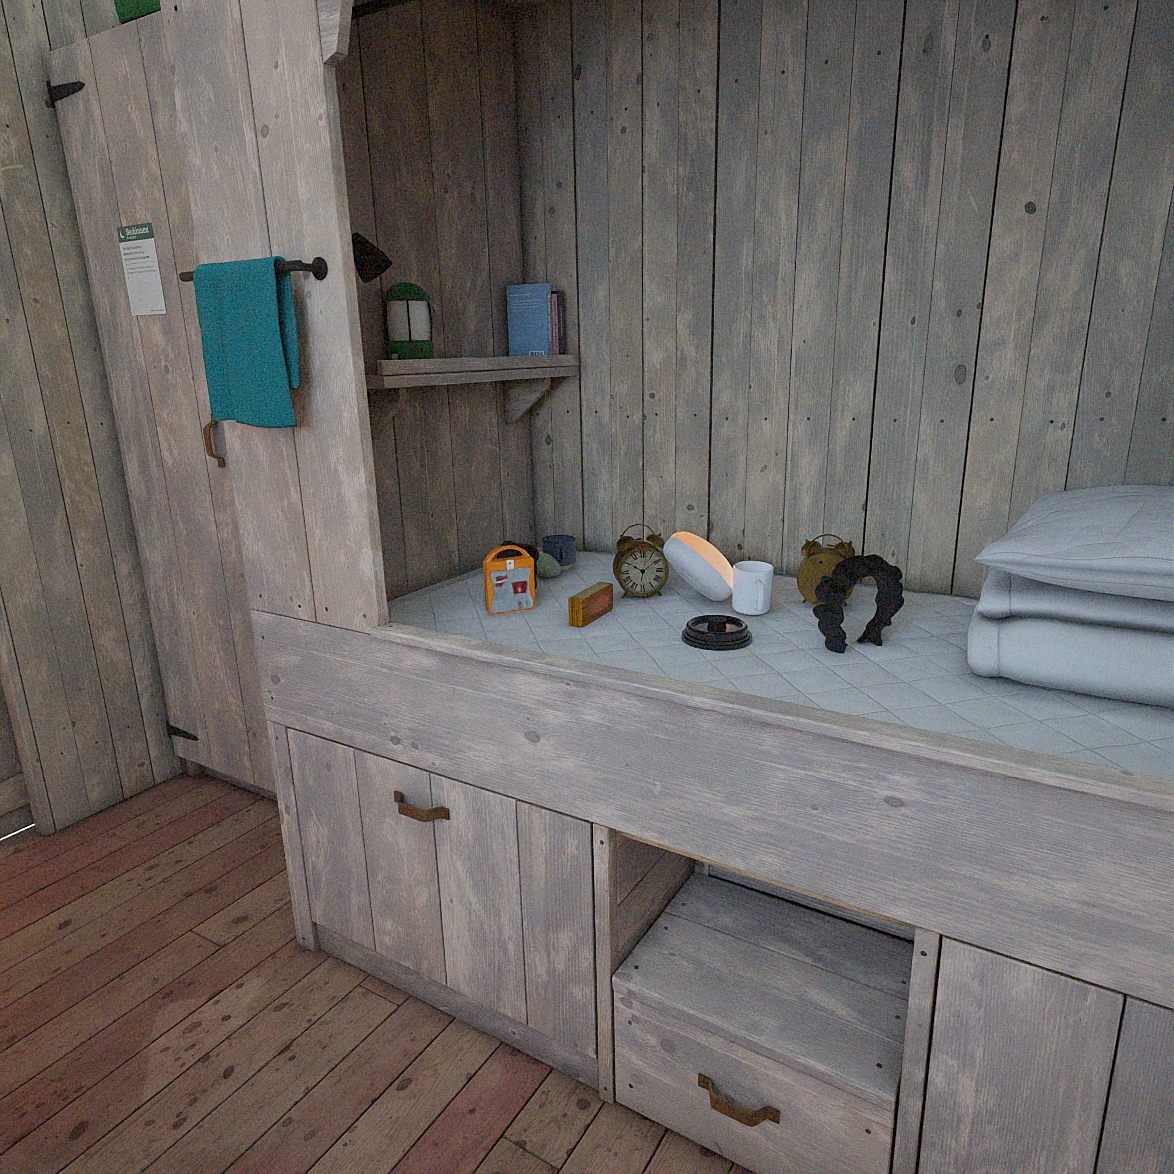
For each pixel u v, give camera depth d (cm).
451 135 194.1
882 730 103.6
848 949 143.0
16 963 185.8
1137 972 94.8
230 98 134.5
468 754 143.7
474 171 202.3
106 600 239.8
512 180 214.9
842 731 104.8
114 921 198.3
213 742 247.7
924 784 102.2
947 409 178.4
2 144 204.7
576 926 140.2
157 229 202.2
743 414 202.4
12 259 209.3
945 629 160.3
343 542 147.0
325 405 140.7
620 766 126.7
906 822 104.7
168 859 222.1
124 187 204.7
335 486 144.4
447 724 144.6
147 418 224.1
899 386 182.2
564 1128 142.8
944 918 105.3
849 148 175.8
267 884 210.3
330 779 166.7
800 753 110.1
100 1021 168.7
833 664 143.8
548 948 145.2
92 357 228.2
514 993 153.1
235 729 239.7
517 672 133.0
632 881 141.6
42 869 219.4
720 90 186.6
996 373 171.8
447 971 162.1
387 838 161.7
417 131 184.9
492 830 145.3
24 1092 153.1
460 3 191.4
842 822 109.4
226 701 238.5
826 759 108.3
